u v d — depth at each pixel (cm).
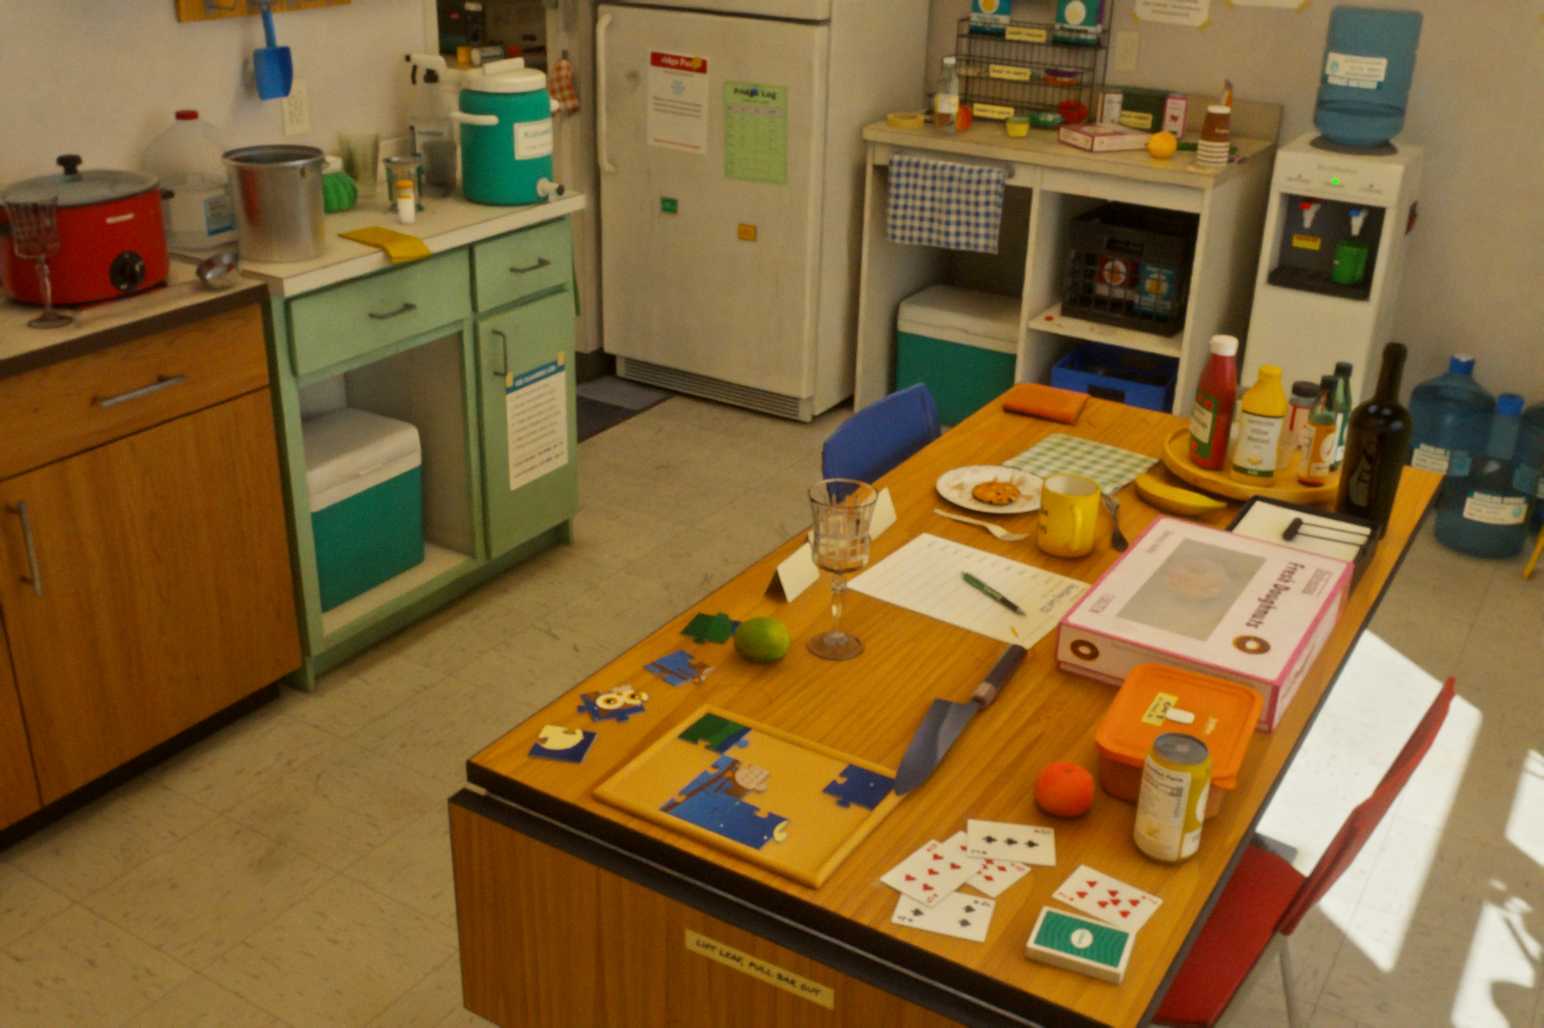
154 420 263.2
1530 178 401.2
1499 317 417.2
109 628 265.5
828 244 444.8
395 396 348.4
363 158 343.4
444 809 281.4
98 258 255.2
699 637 191.6
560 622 347.9
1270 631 183.4
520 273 337.0
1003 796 162.4
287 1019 231.0
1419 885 268.2
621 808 158.2
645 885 152.3
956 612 199.8
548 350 352.2
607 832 157.4
